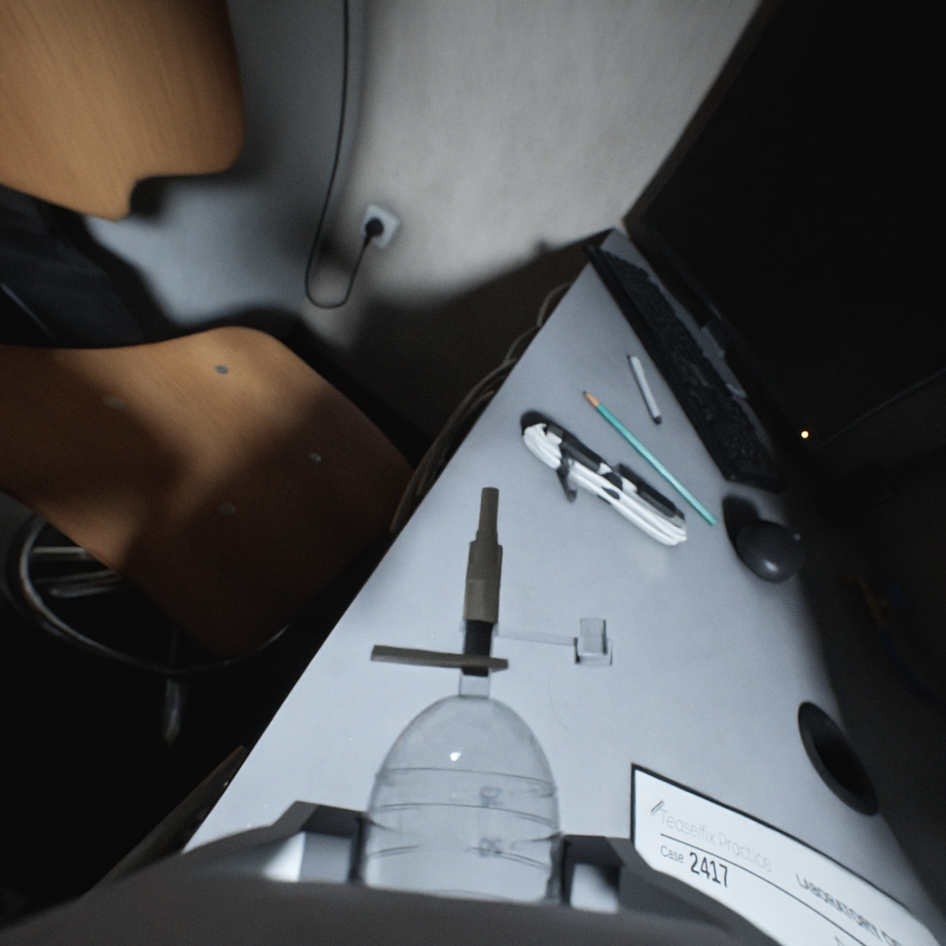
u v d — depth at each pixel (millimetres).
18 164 521
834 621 511
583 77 881
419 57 936
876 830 339
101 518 469
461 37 907
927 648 624
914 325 570
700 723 294
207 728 835
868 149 632
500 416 349
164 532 498
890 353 579
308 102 871
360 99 995
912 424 749
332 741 174
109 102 526
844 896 280
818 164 663
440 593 236
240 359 679
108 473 496
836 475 829
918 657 598
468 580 102
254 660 783
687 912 71
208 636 481
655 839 226
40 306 569
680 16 836
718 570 413
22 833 702
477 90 929
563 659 259
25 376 514
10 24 494
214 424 603
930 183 590
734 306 730
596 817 218
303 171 932
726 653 352
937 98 607
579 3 854
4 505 864
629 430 462
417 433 1464
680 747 273
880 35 655
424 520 255
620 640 293
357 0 908
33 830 705
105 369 558
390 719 190
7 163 519
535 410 382
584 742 237
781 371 673
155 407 568
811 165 668
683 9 834
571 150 934
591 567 315
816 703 392
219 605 501
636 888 78
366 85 981
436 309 1221
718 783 275
